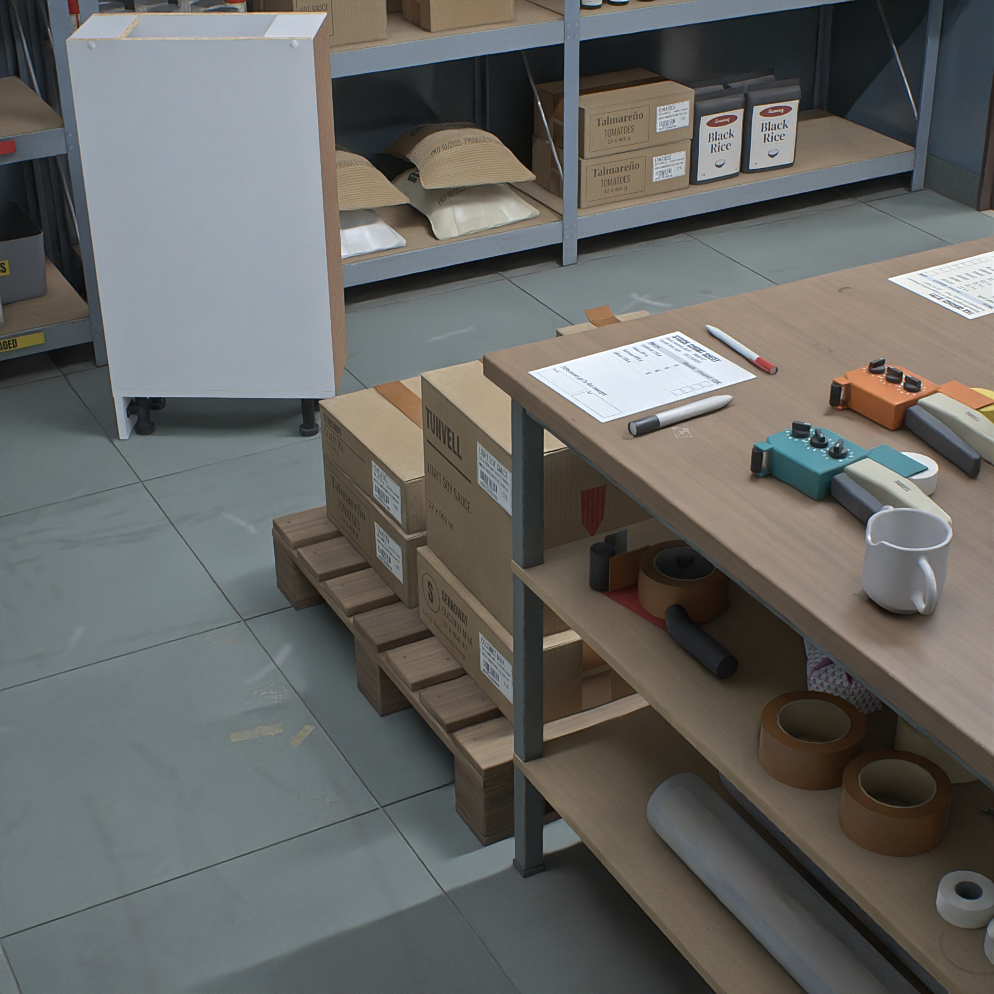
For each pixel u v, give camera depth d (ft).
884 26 15.562
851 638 4.751
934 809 5.268
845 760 5.565
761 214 15.045
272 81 10.117
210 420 11.631
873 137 15.679
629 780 7.197
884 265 7.168
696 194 14.358
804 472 5.426
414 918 7.415
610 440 5.804
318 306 10.832
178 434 11.455
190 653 9.201
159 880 7.639
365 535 9.034
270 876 7.656
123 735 8.573
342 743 8.502
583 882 7.602
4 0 12.398
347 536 9.304
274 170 10.394
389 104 14.319
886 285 6.977
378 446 8.701
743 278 13.749
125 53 10.068
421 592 8.521
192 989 7.056
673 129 14.150
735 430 5.859
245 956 7.221
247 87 10.142
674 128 14.151
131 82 10.155
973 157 14.957
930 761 5.475
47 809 8.073
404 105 14.391
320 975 7.122
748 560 5.119
